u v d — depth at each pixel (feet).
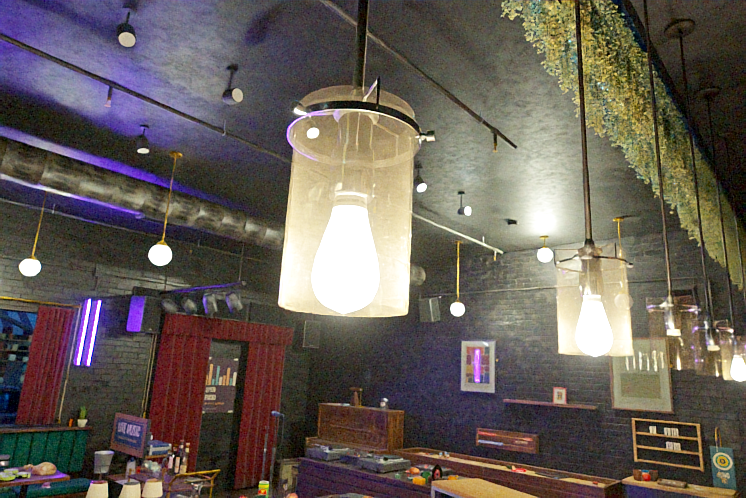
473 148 13.219
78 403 21.075
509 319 22.859
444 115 11.625
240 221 18.240
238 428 26.515
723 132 9.684
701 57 7.547
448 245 23.138
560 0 5.264
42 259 20.715
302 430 29.637
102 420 21.683
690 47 7.340
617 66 5.862
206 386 25.433
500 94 10.646
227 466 25.789
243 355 27.261
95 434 21.416
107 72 10.609
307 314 30.973
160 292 23.493
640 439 18.464
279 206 18.832
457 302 21.643
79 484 19.044
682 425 17.726
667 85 7.784
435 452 23.661
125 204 15.474
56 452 19.981
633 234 19.957
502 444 21.670
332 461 18.308
